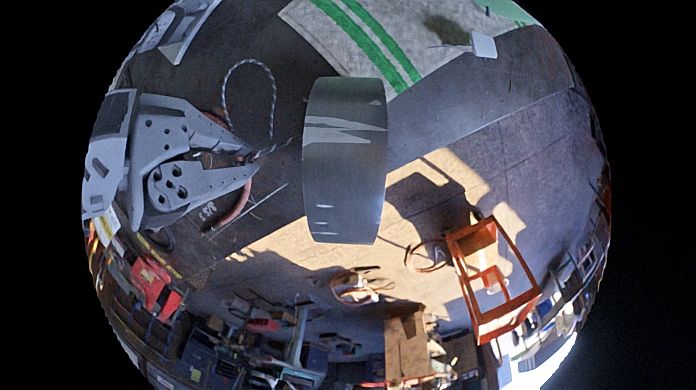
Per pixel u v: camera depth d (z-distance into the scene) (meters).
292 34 0.159
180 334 3.263
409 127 0.220
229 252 0.391
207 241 0.377
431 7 0.124
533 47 0.110
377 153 0.099
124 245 0.554
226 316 3.278
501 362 2.093
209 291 2.561
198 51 0.155
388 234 1.494
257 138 0.237
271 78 0.187
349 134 0.099
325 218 0.118
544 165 1.008
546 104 0.734
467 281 0.957
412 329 1.992
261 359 1.446
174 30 0.081
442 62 0.165
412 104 0.203
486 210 1.306
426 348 1.687
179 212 0.066
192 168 0.069
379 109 0.100
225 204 0.308
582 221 1.290
